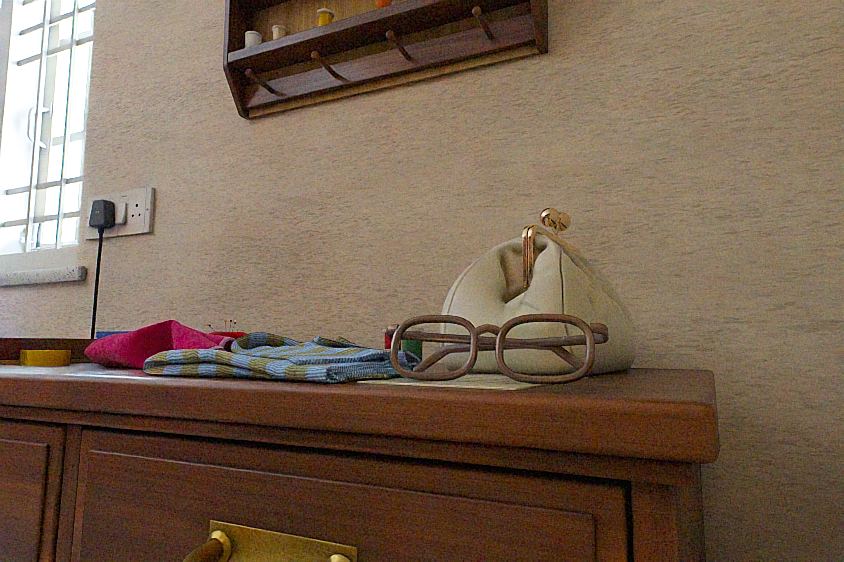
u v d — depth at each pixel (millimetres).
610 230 717
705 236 668
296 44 906
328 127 935
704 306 661
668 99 703
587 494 274
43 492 453
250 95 992
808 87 639
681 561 262
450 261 810
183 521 383
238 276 987
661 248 688
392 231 859
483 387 298
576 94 755
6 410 472
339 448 328
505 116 797
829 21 637
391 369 376
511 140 789
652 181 701
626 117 723
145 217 1097
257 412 341
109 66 1212
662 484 262
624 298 701
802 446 606
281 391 335
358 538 323
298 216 943
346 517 328
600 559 268
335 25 871
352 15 926
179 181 1079
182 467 388
